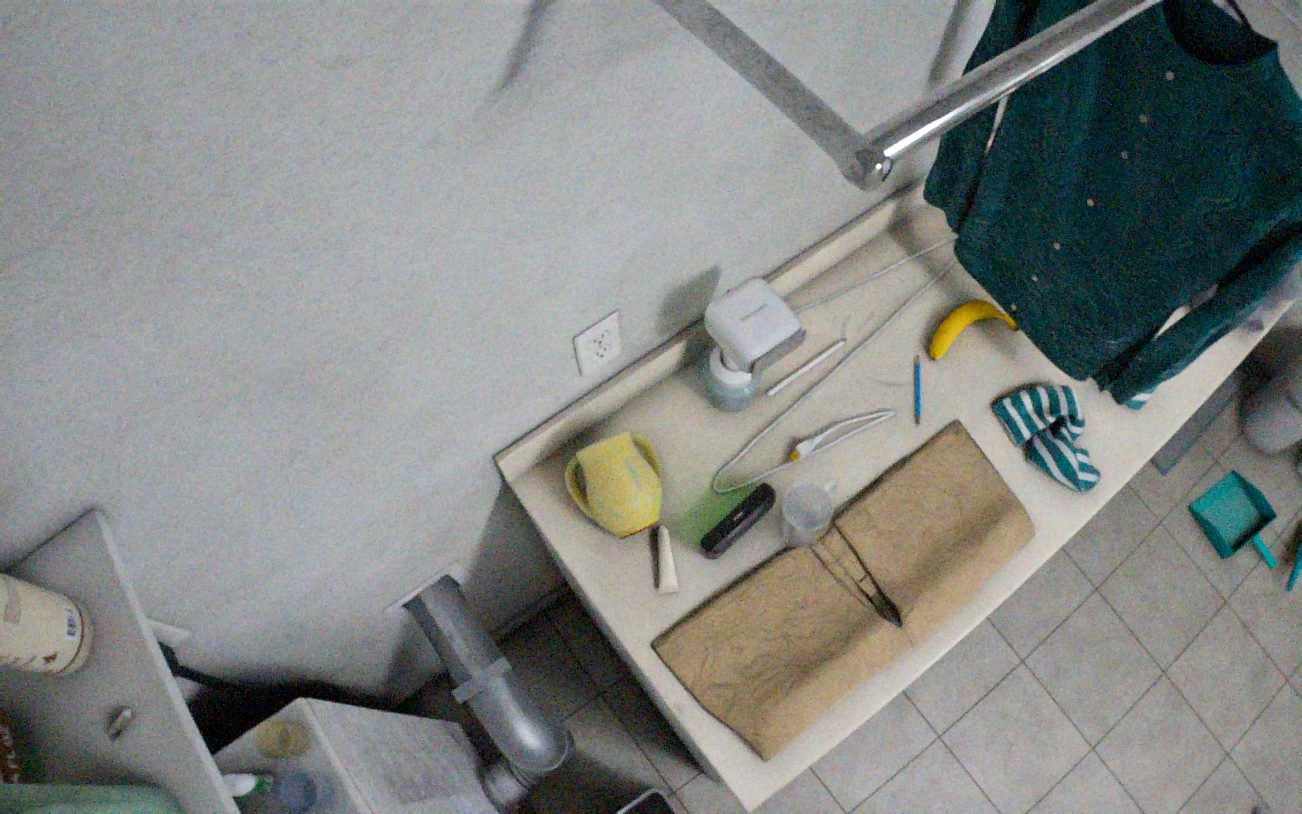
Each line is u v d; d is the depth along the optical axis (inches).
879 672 45.14
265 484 34.37
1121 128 34.61
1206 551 82.38
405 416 37.66
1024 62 18.89
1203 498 84.75
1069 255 41.80
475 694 54.43
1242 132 28.51
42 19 14.39
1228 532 82.99
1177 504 84.68
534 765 54.49
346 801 40.29
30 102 15.60
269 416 30.95
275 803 40.18
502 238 31.85
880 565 47.12
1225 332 35.53
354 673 62.45
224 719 52.68
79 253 19.63
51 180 17.46
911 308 54.28
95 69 16.17
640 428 51.33
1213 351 52.62
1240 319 34.27
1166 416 50.77
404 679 72.76
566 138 29.44
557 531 48.88
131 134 18.14
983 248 48.16
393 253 28.46
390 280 29.51
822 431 50.98
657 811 74.34
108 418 24.98
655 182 35.42
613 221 35.85
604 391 48.48
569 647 80.90
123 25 15.85
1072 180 38.55
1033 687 77.72
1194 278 34.59
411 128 24.38
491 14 22.70
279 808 40.07
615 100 29.38
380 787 44.63
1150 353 39.96
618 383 48.69
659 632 46.42
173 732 24.46
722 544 46.19
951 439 50.33
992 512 47.75
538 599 79.39
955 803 73.63
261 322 26.69
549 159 29.81
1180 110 30.50
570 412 48.00
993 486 48.98
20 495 24.52
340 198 24.77
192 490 31.15
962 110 18.42
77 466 25.55
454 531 52.38
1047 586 81.77
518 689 55.18
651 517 46.18
